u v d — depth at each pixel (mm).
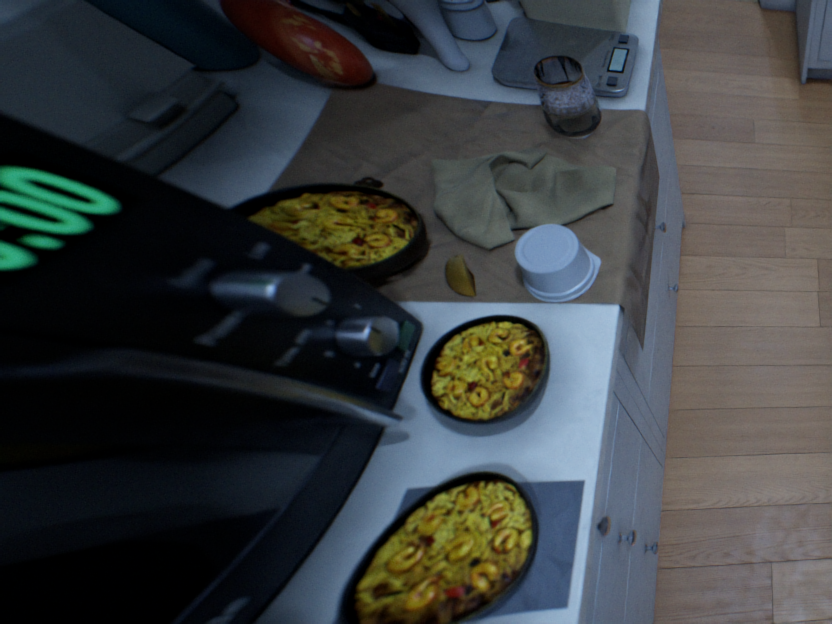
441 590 446
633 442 959
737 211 1923
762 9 2554
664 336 1343
